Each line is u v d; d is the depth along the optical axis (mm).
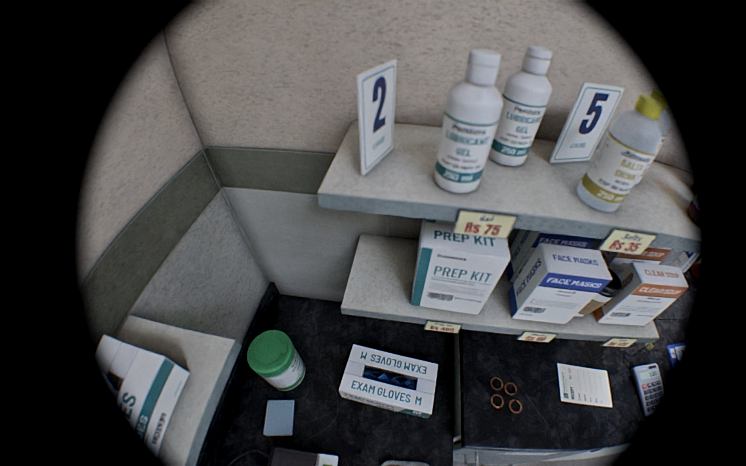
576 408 612
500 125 337
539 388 649
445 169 304
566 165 376
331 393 717
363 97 273
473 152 278
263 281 832
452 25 337
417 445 638
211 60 398
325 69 399
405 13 333
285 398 701
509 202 312
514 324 500
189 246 510
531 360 698
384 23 345
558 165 374
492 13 318
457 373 729
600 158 284
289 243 716
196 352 348
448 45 356
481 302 479
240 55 391
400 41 360
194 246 524
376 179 334
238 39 373
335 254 726
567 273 395
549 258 413
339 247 702
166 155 431
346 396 690
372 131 316
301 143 500
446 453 626
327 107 444
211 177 551
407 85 404
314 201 595
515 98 304
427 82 397
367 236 641
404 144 395
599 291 414
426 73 388
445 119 275
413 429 663
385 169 350
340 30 357
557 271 397
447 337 833
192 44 378
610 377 659
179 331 366
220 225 601
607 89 302
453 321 503
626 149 252
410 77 395
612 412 597
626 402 610
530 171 359
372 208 320
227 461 587
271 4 335
